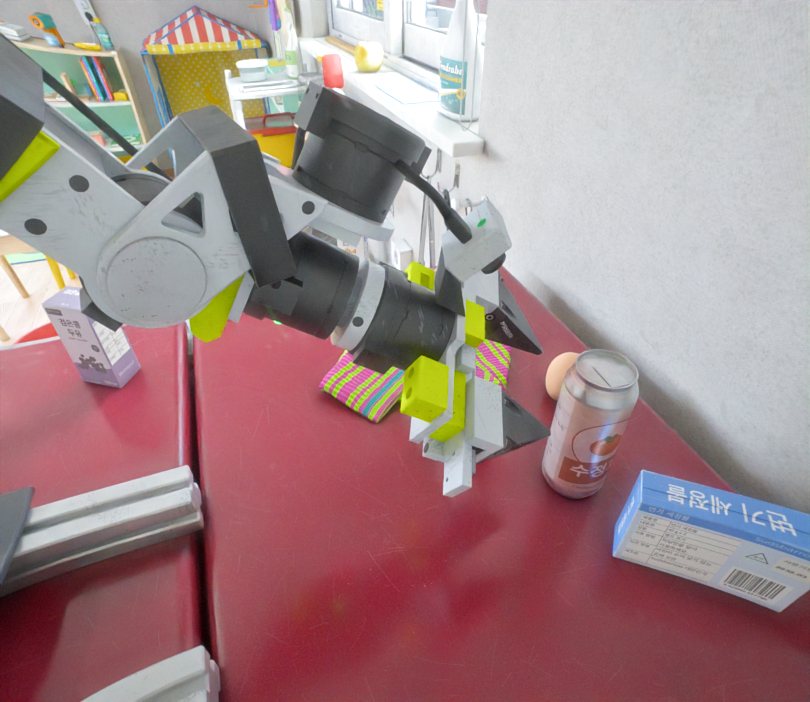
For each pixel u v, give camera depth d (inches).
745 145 16.33
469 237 10.67
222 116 9.44
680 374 21.27
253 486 17.39
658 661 12.93
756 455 18.49
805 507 17.30
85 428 19.55
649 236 21.20
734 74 16.30
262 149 75.05
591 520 16.22
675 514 13.13
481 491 17.14
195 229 8.75
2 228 7.32
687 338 20.48
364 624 13.77
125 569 15.01
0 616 14.24
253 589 14.56
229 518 16.42
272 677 12.72
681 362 21.07
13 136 6.65
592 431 14.40
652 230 20.97
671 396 22.06
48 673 13.11
